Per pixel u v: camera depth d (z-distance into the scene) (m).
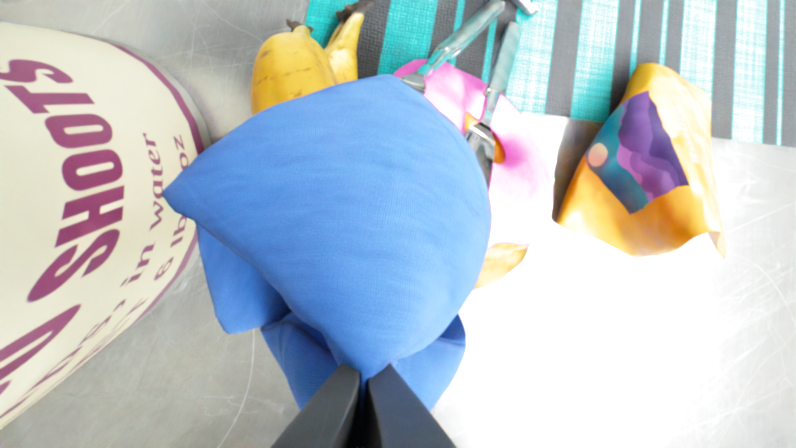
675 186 0.243
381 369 0.090
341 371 0.088
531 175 0.226
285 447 0.069
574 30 0.310
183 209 0.122
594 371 0.282
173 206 0.123
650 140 0.260
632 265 0.299
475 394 0.262
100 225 0.150
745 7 0.351
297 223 0.113
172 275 0.211
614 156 0.268
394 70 0.275
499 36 0.296
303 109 0.141
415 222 0.119
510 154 0.241
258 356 0.236
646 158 0.256
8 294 0.131
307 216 0.115
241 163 0.128
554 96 0.300
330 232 0.110
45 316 0.143
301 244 0.109
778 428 0.310
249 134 0.134
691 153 0.257
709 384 0.301
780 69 0.352
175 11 0.249
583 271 0.290
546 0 0.308
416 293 0.105
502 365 0.268
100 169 0.151
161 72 0.236
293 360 0.110
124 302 0.179
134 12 0.243
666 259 0.306
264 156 0.129
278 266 0.106
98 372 0.222
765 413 0.309
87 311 0.159
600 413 0.279
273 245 0.111
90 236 0.147
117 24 0.241
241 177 0.125
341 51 0.233
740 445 0.301
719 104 0.332
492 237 0.192
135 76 0.201
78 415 0.221
